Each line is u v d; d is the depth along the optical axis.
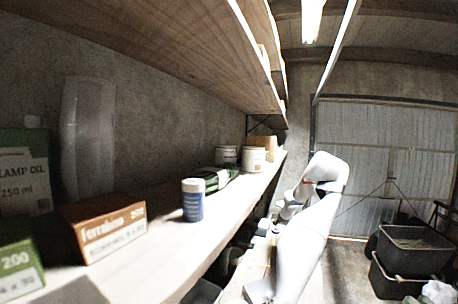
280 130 2.193
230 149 0.564
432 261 0.573
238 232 0.965
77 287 0.068
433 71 1.077
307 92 1.984
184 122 0.477
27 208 0.106
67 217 0.102
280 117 1.060
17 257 0.051
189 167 0.515
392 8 0.627
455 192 0.962
